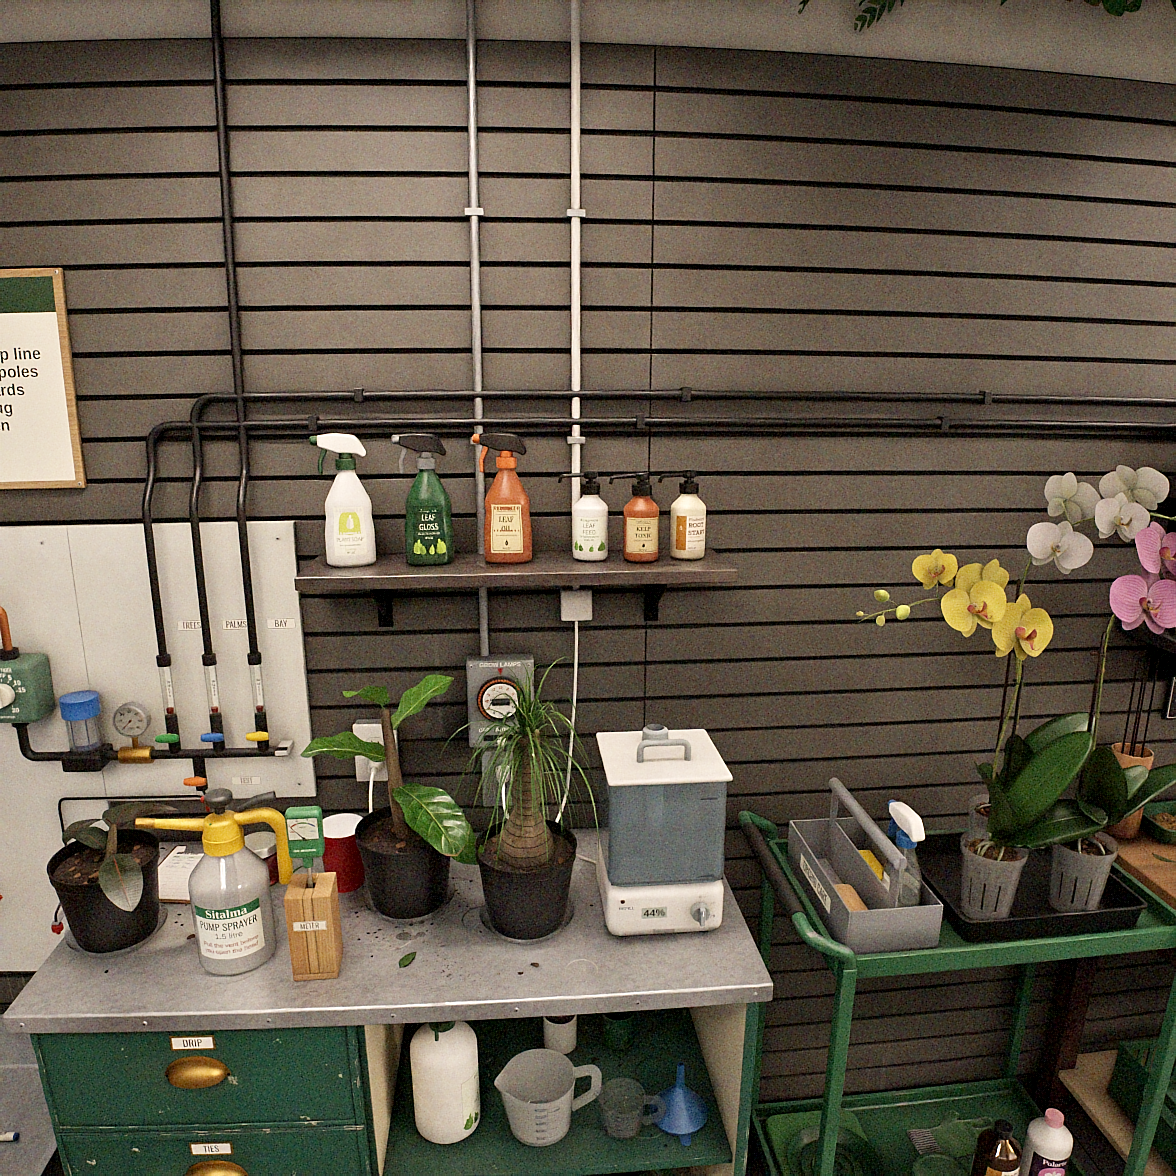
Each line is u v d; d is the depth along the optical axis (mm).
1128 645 1802
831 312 1588
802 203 1529
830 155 1513
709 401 1600
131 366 1494
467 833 1448
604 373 1571
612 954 1377
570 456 1602
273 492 1570
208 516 1569
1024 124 1527
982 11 1492
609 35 1452
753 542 1673
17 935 1718
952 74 1496
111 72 1378
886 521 1687
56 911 1620
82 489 1537
